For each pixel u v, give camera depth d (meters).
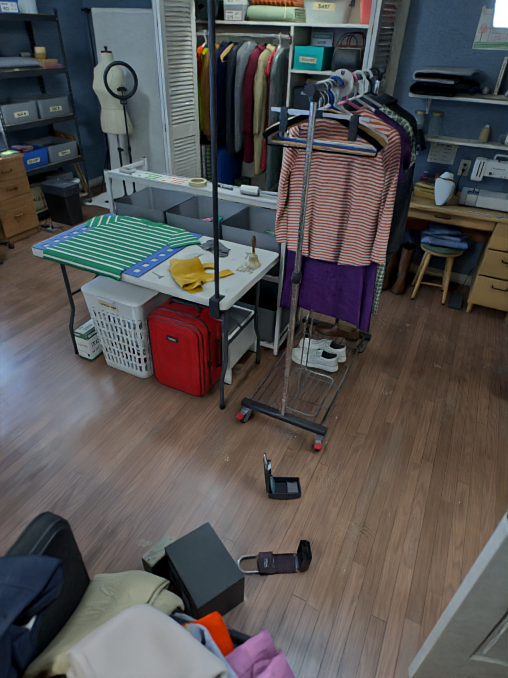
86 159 5.458
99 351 2.776
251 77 3.857
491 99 2.759
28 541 1.104
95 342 2.717
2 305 3.254
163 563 1.680
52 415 2.362
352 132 1.452
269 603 1.622
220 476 2.073
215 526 1.865
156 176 2.641
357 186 1.848
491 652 1.246
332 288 2.315
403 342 3.009
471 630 1.182
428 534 1.862
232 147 4.265
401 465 2.155
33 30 4.404
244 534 1.839
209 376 2.379
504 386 2.661
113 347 2.572
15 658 0.978
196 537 1.627
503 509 1.971
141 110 4.895
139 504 1.940
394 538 1.843
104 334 2.537
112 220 2.679
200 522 1.878
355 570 1.729
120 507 1.926
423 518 1.923
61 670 1.050
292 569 1.723
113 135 5.220
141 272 2.141
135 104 4.892
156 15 3.359
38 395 2.485
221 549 1.593
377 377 2.697
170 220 2.668
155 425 2.324
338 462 2.159
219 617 1.194
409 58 3.104
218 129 4.280
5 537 1.800
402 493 2.024
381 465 2.151
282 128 1.556
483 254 3.192
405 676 1.450
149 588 1.324
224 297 1.978
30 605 1.018
